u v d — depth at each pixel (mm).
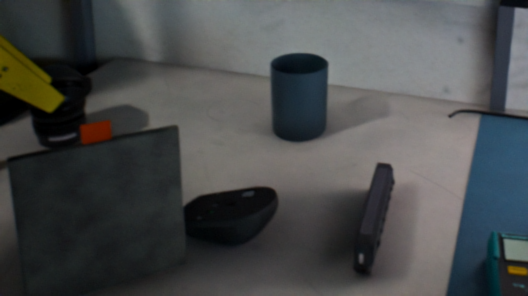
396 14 1023
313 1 1048
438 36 1017
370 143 897
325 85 894
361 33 1044
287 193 777
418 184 806
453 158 868
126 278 625
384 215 689
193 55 1124
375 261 669
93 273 608
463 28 1005
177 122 932
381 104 1012
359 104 1009
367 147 886
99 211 595
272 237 699
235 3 1079
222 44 1105
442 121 966
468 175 830
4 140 867
